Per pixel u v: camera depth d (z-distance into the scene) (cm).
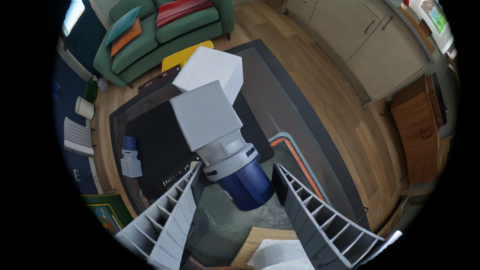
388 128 88.1
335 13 82.9
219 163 6.7
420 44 24.4
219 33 103.1
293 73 108.8
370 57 72.3
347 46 89.8
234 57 20.5
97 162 45.4
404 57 42.1
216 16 83.9
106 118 74.1
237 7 154.1
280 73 31.4
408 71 41.8
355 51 84.2
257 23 137.4
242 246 11.9
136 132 21.4
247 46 34.8
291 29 136.6
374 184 62.5
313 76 108.9
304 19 120.5
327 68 114.5
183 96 8.0
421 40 21.5
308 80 106.7
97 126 66.1
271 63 32.6
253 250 11.2
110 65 56.0
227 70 19.4
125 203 38.1
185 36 86.2
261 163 21.7
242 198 6.3
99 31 53.8
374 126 89.5
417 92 44.0
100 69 45.6
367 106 98.8
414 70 36.1
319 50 124.7
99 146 56.7
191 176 6.8
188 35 87.1
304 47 124.5
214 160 7.2
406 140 55.6
